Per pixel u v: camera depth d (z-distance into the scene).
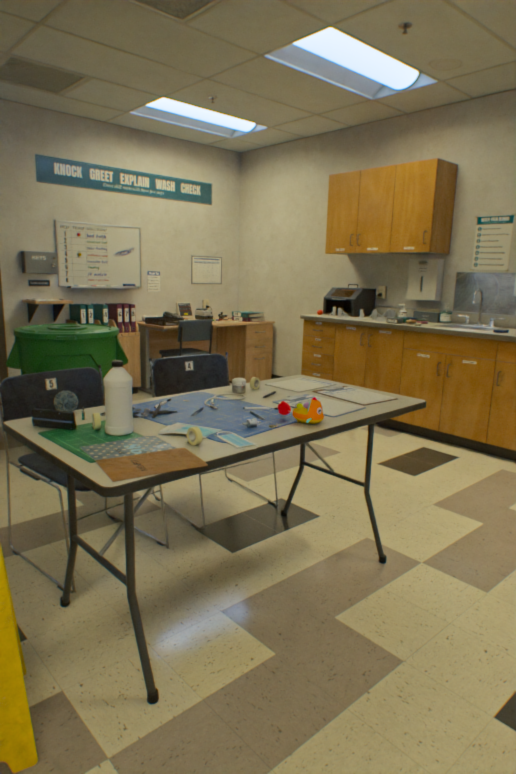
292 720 1.520
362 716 1.541
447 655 1.802
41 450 1.549
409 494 3.148
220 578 2.224
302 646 1.827
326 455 3.799
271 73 3.793
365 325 4.477
